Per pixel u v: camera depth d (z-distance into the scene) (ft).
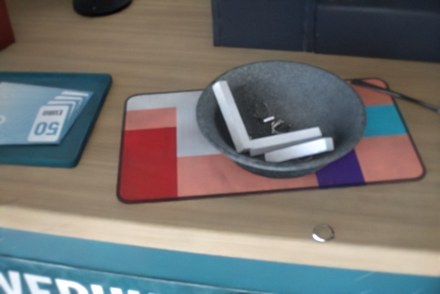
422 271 1.920
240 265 2.596
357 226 1.958
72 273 2.861
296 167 1.889
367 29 2.600
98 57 2.808
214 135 2.030
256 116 2.293
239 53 2.766
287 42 2.722
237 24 2.711
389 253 1.892
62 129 2.388
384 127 2.310
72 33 2.993
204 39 2.873
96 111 2.426
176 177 2.167
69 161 2.209
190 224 2.008
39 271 2.911
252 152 2.157
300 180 2.121
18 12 3.210
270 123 2.309
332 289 2.591
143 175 2.183
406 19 2.530
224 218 2.020
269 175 2.014
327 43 2.685
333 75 2.239
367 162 2.169
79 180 2.193
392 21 2.550
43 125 2.414
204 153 2.255
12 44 2.955
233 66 2.689
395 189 2.072
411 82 2.536
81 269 2.831
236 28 2.726
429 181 2.090
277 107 2.332
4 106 2.528
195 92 2.543
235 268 2.616
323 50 2.712
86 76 2.639
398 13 2.521
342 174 2.131
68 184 2.180
